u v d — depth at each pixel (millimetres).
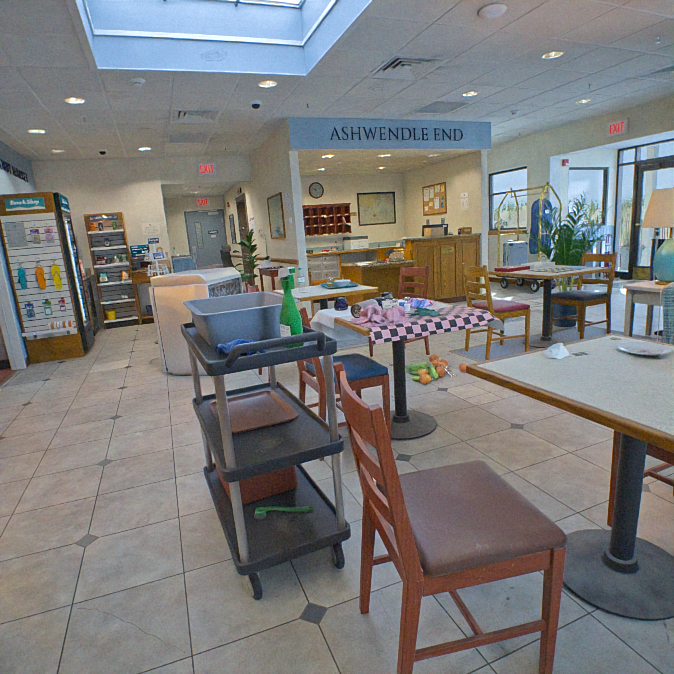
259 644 1386
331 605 1520
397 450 2580
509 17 3281
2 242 5060
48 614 1548
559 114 6506
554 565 1095
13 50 3133
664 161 7538
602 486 2064
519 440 2577
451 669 1255
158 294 4227
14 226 5018
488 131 6793
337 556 1652
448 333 5294
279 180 6509
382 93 4992
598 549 1621
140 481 2440
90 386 4268
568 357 1573
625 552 1487
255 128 6141
